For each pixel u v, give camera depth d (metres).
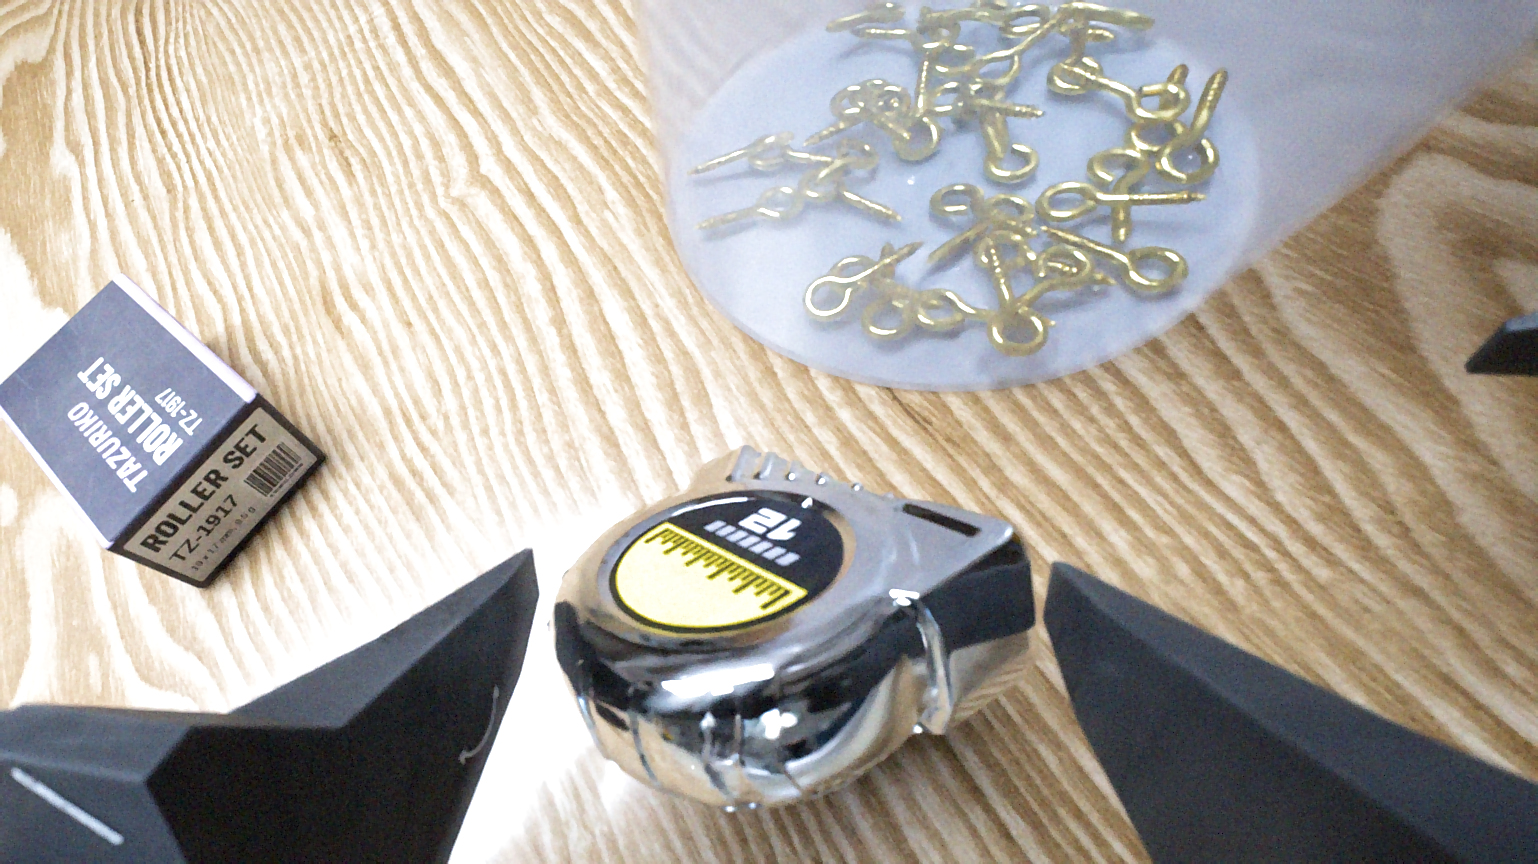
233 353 0.272
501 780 0.186
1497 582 0.156
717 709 0.097
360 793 0.085
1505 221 0.184
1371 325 0.181
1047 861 0.153
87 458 0.206
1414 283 0.183
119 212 0.326
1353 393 0.176
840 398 0.206
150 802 0.059
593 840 0.175
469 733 0.108
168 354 0.216
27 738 0.065
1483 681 0.150
